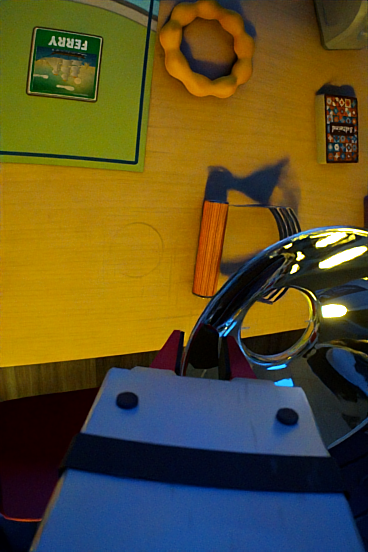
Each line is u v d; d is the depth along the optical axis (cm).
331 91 42.9
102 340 38.2
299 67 40.1
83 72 30.5
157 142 35.5
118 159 34.1
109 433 8.1
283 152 42.0
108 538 5.5
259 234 43.3
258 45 37.3
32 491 39.2
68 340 36.6
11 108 29.0
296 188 44.0
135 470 7.1
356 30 36.6
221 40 35.4
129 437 8.1
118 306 38.1
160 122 35.1
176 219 38.4
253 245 43.3
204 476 7.1
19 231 32.1
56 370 114.3
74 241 34.5
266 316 46.9
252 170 40.8
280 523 6.1
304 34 39.3
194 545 5.6
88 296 36.4
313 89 41.7
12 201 31.2
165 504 6.4
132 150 34.5
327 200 46.7
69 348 36.9
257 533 5.9
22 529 109.7
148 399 9.6
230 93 35.3
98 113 32.2
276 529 6.0
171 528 5.9
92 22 29.7
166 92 34.6
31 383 111.7
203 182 38.7
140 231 37.1
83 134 32.2
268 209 43.0
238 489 6.9
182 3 30.9
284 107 40.6
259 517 6.2
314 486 6.9
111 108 32.6
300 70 40.3
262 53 37.7
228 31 34.4
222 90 34.7
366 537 101.9
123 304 38.3
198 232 39.9
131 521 5.9
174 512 6.2
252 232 42.8
